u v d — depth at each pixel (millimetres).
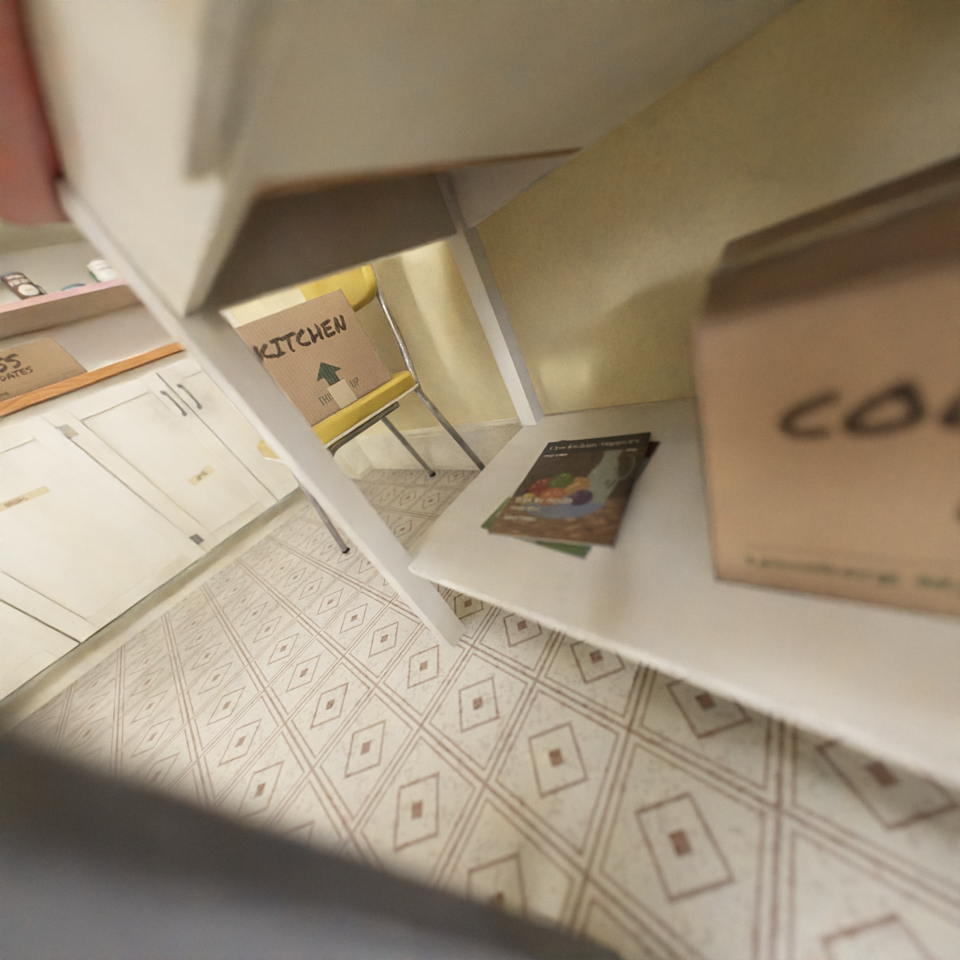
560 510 511
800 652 263
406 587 568
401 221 546
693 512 416
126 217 271
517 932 156
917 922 268
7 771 50
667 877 335
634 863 351
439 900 122
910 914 272
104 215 291
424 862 419
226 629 1069
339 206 472
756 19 322
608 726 455
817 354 186
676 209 529
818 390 196
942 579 227
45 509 1106
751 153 454
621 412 706
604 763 426
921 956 257
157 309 347
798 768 357
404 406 1307
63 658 1155
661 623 324
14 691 1084
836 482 222
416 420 1324
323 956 76
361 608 877
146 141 196
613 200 565
